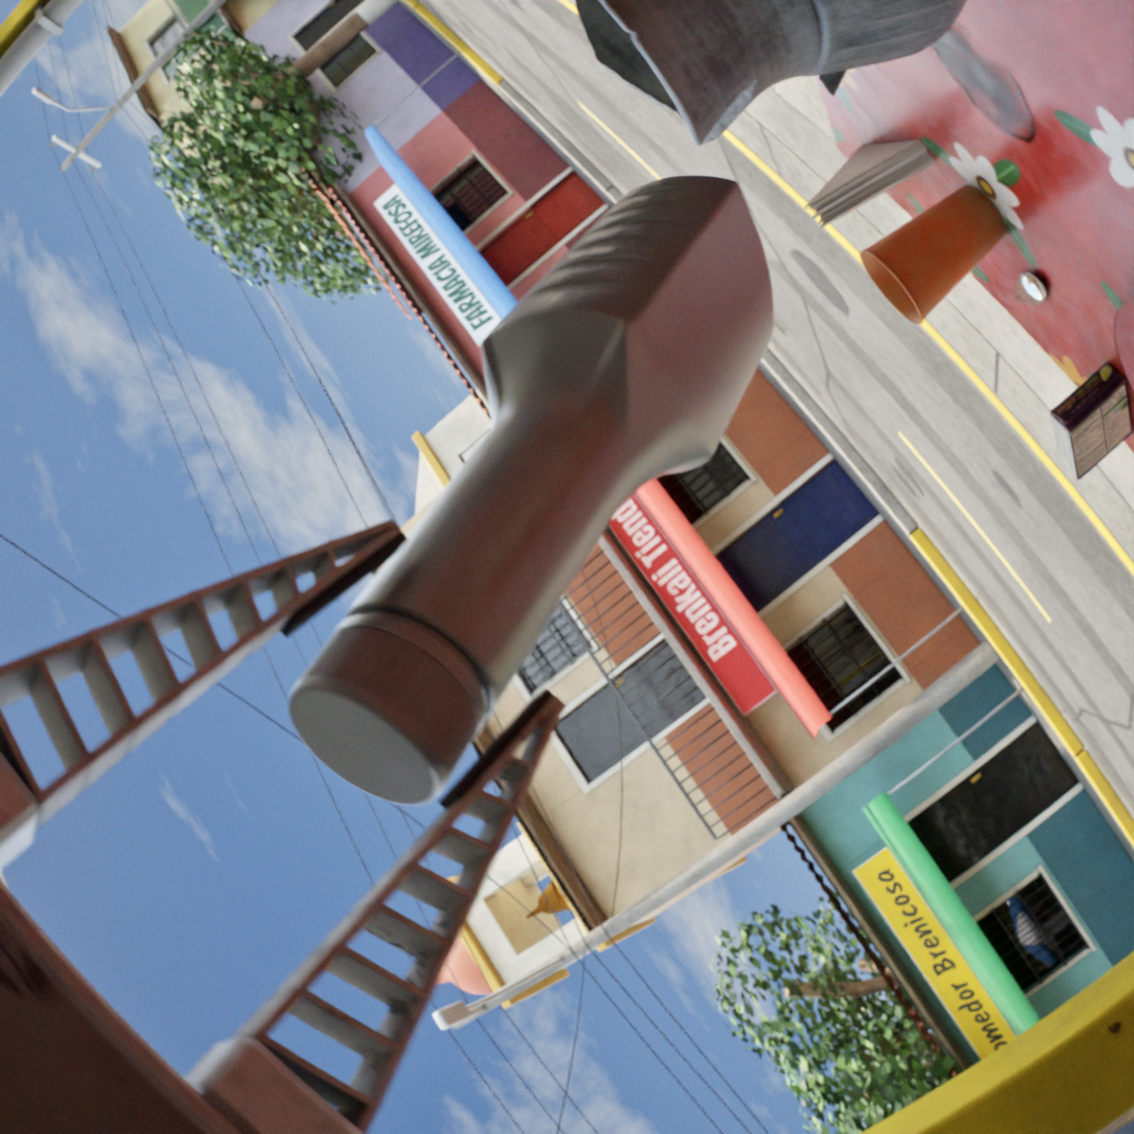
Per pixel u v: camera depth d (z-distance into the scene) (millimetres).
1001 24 466
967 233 696
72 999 88
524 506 197
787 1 309
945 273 705
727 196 272
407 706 164
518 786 166
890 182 767
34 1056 81
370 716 162
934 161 736
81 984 102
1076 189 544
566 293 230
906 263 703
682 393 237
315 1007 123
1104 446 743
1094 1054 734
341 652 170
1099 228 554
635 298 225
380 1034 125
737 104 368
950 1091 844
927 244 700
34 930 102
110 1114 83
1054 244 642
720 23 307
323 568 169
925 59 596
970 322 3432
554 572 198
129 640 141
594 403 218
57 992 87
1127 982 763
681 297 239
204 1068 111
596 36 449
